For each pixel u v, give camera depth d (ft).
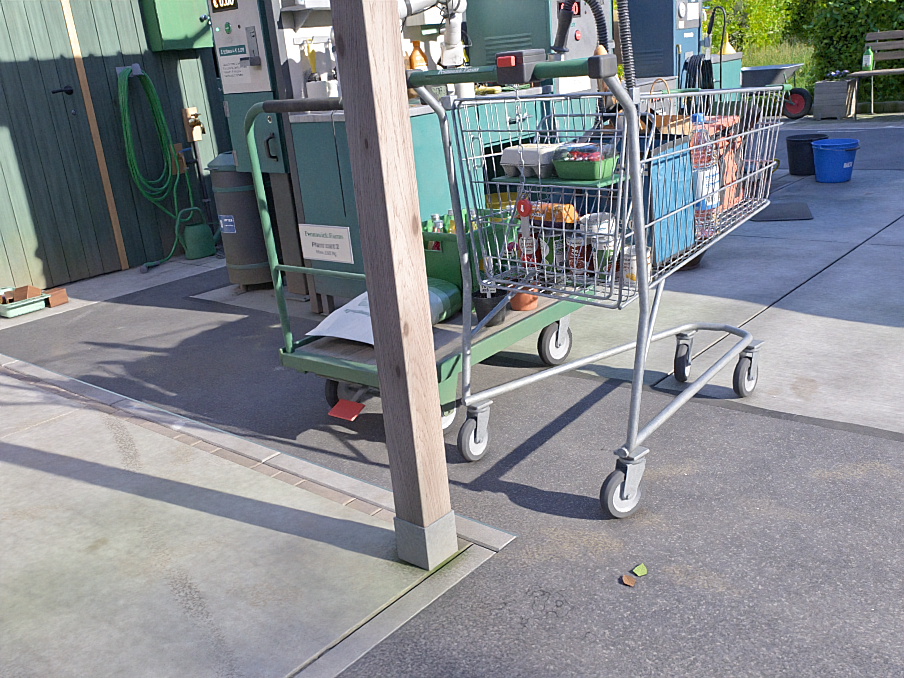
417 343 5.837
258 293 14.509
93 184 16.519
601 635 5.460
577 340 10.782
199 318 13.357
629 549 6.331
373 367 8.134
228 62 12.927
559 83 13.563
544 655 5.332
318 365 8.458
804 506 6.675
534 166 6.751
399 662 5.394
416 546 6.282
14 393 10.795
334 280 12.490
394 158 5.429
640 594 5.818
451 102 7.019
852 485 6.907
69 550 7.042
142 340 12.516
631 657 5.247
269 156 12.749
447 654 5.423
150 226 17.529
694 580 5.912
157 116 16.998
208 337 12.358
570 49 13.655
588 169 6.421
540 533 6.643
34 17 15.331
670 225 7.041
